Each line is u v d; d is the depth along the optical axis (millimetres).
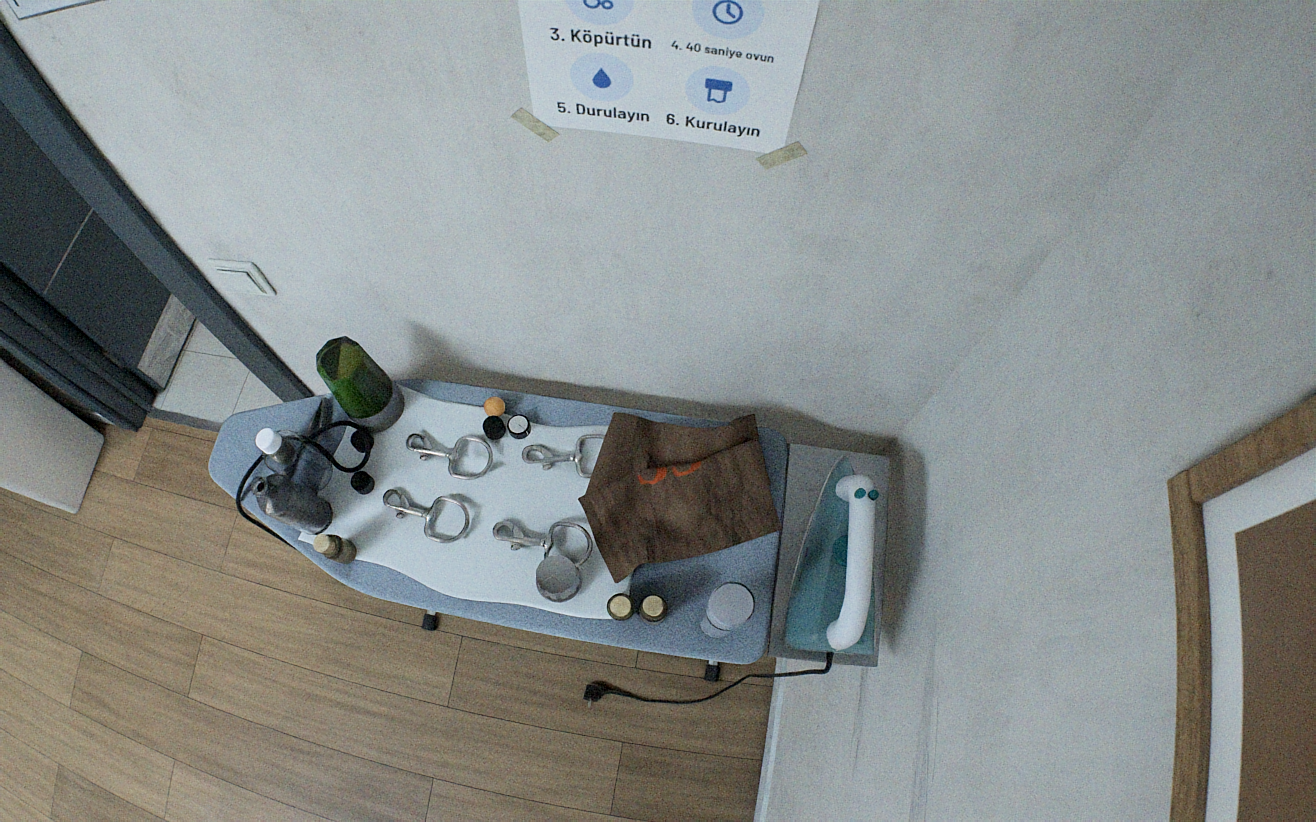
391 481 915
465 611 844
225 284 907
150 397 1917
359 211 708
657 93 509
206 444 1868
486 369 1039
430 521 882
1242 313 317
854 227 617
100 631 1606
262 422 952
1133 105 413
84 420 1897
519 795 1490
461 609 845
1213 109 340
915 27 410
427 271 805
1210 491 312
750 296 752
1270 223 291
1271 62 277
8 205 1198
